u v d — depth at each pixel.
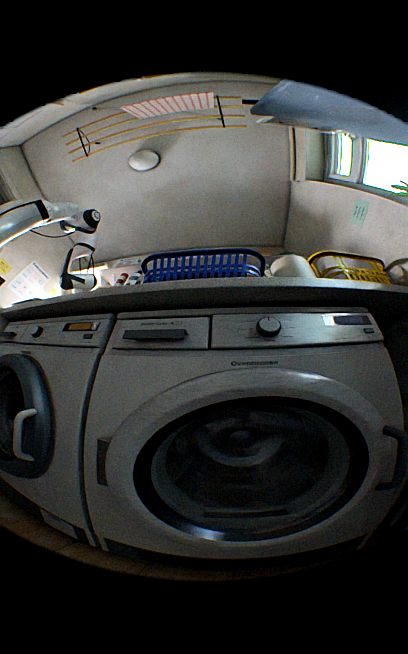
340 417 0.186
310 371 0.272
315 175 0.637
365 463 0.120
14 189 0.439
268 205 1.145
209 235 1.523
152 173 0.848
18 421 0.165
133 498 0.120
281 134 0.401
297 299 0.358
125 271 1.119
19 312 0.432
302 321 0.332
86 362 0.330
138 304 0.397
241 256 0.990
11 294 0.885
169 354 0.330
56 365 0.331
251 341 0.318
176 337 0.311
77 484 0.146
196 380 0.249
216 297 0.367
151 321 0.374
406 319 0.357
